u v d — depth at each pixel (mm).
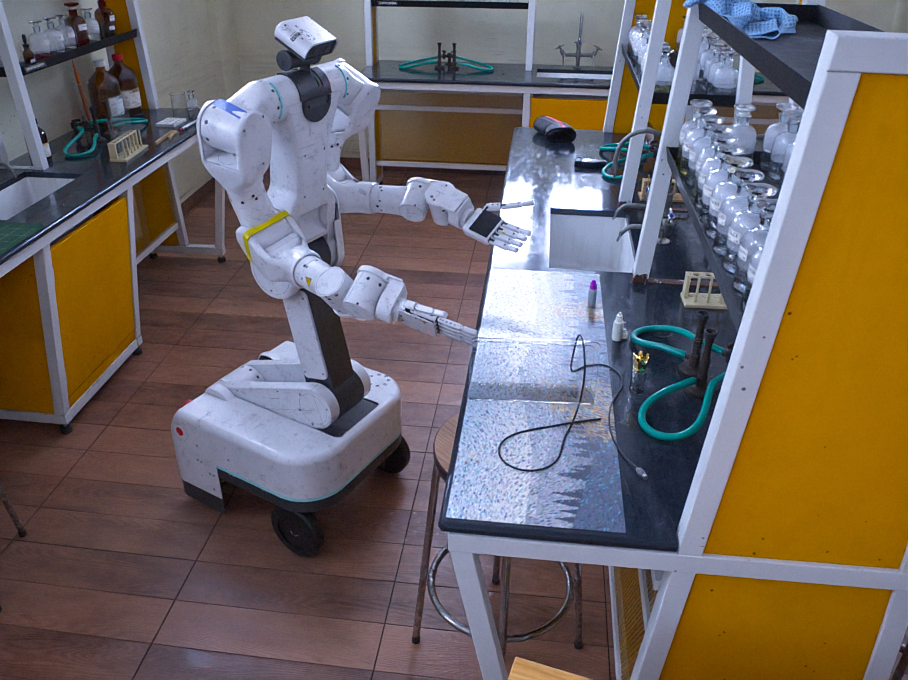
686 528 1219
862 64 853
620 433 1492
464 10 4910
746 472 1159
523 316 1901
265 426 2230
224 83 5050
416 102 5242
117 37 3406
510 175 2857
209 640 2035
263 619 2097
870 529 1183
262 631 2062
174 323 3544
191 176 4790
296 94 1776
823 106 882
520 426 1509
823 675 1358
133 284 3122
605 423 1518
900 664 1719
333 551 2318
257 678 1936
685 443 1465
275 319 3580
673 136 1863
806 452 1128
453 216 2019
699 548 1236
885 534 1185
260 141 1695
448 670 1961
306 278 1737
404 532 2389
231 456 2226
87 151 3068
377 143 4920
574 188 2734
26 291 2525
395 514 2459
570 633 2061
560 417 1536
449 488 1354
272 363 2466
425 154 5415
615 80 3275
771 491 1171
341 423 2472
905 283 981
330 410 2160
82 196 2658
